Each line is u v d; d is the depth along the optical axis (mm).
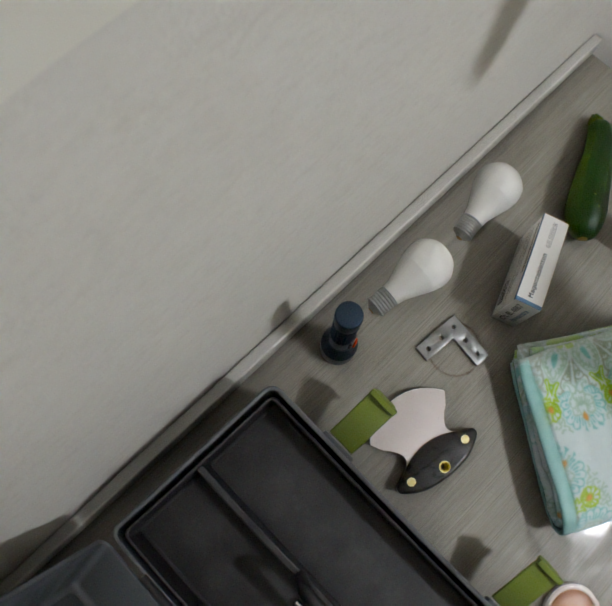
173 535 479
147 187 198
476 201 592
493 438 559
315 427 464
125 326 279
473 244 616
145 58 146
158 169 195
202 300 339
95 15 119
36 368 237
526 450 554
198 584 467
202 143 203
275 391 477
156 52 147
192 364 435
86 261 205
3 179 139
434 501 543
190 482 490
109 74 140
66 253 190
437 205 630
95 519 544
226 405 574
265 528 466
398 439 549
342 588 464
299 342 590
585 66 684
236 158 233
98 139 158
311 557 472
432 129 434
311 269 493
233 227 289
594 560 521
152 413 457
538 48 492
